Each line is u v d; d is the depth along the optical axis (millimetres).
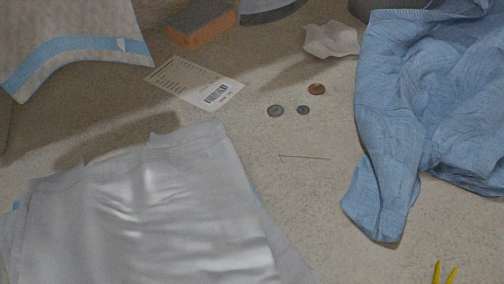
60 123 557
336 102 525
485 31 447
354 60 583
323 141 482
